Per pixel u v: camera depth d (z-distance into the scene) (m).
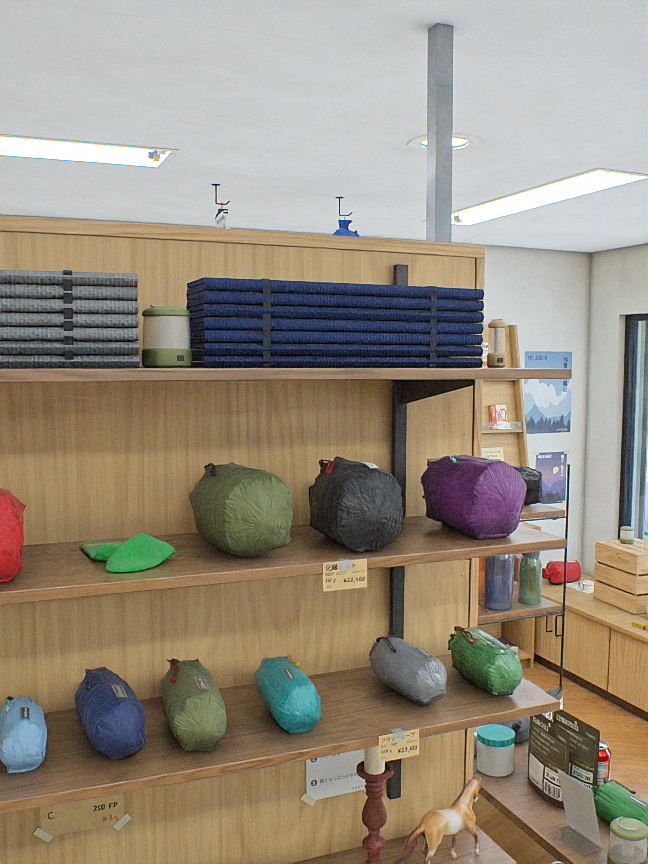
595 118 2.316
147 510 1.494
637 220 3.992
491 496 1.429
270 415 1.568
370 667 1.662
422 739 1.758
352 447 1.638
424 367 1.427
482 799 1.964
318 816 1.678
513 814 1.844
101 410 1.449
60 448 1.427
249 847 1.625
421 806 1.772
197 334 1.316
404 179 3.148
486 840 1.737
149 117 2.337
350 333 1.369
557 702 1.490
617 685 4.310
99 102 2.194
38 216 3.956
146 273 1.459
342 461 1.448
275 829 1.643
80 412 1.435
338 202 3.620
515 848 1.841
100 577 1.192
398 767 1.717
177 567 1.254
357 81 2.031
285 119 2.361
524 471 2.617
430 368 1.334
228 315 1.288
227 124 2.412
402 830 1.758
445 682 1.454
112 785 1.191
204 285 1.267
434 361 1.428
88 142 2.592
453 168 2.958
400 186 3.276
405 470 1.665
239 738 1.342
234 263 1.517
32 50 1.810
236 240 1.511
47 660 1.447
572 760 1.910
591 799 1.675
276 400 1.570
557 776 1.864
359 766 1.600
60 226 1.393
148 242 1.455
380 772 1.579
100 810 1.503
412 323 1.410
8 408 1.390
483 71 1.950
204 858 1.591
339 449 1.628
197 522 1.394
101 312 1.201
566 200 3.522
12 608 1.418
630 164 2.855
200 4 1.581
